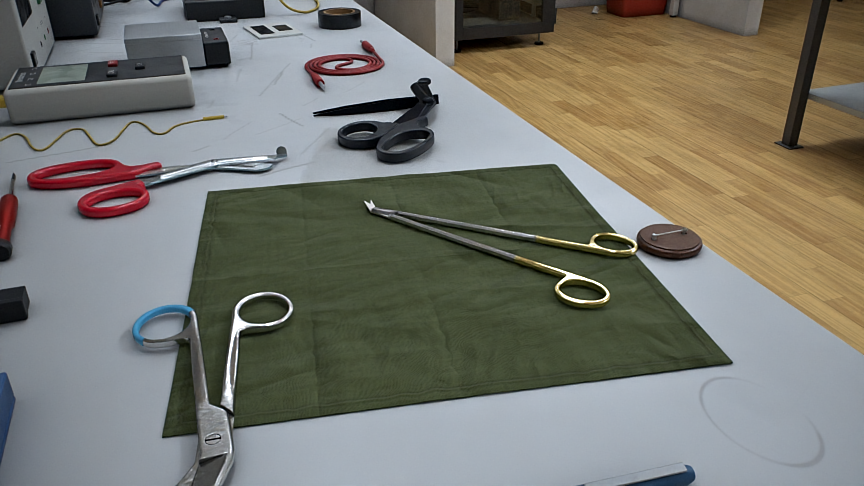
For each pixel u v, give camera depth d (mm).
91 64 745
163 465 305
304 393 342
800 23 4694
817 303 1849
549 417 328
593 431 320
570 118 3122
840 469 300
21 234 489
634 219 500
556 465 302
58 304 414
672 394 341
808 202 2367
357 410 331
